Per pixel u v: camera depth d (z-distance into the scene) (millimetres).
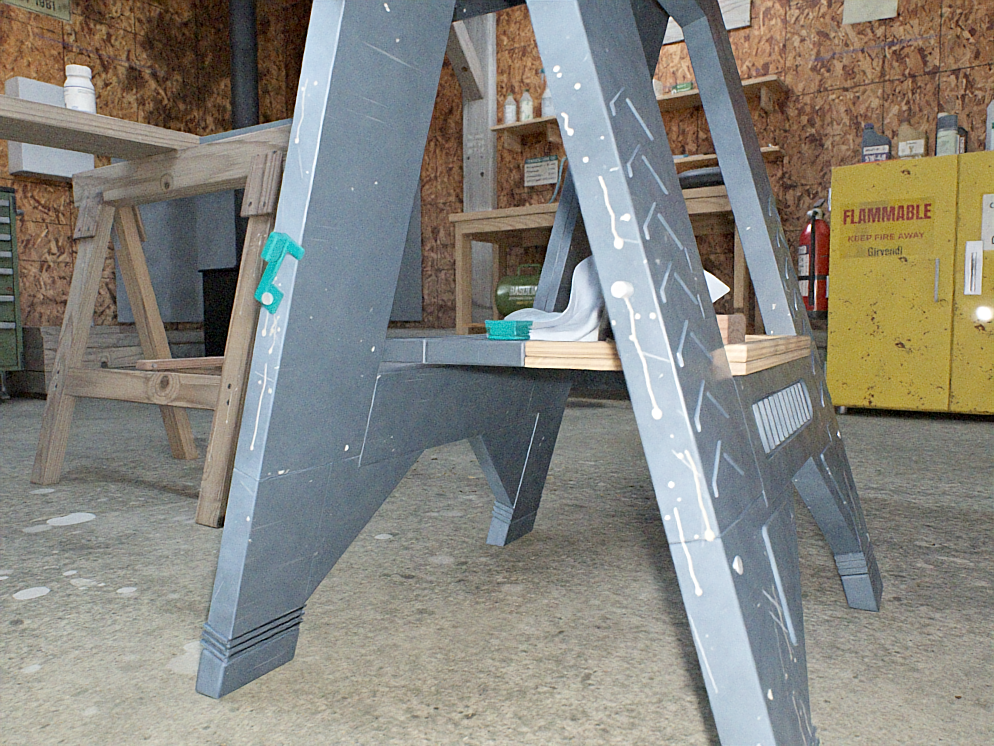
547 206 3411
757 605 473
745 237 905
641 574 1037
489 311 4255
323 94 581
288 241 603
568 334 734
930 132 3044
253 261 1351
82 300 1672
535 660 777
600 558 1108
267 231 1345
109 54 4119
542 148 4063
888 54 3109
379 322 724
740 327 828
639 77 554
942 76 3007
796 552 605
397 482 844
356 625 868
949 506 1399
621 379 3761
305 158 595
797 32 3302
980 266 2449
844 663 765
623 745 620
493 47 4159
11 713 674
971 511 1362
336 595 964
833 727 645
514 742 626
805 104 3303
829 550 1139
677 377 451
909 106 3079
